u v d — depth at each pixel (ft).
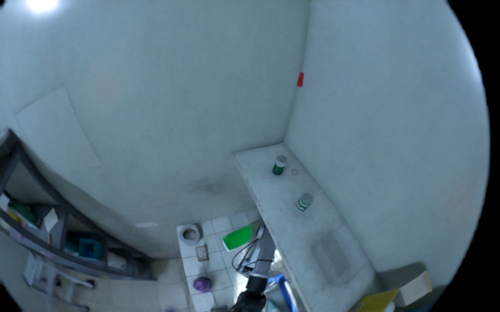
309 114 1.381
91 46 0.655
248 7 0.834
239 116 1.479
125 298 2.557
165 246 3.431
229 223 2.765
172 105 1.204
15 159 0.528
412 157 0.439
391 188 0.597
